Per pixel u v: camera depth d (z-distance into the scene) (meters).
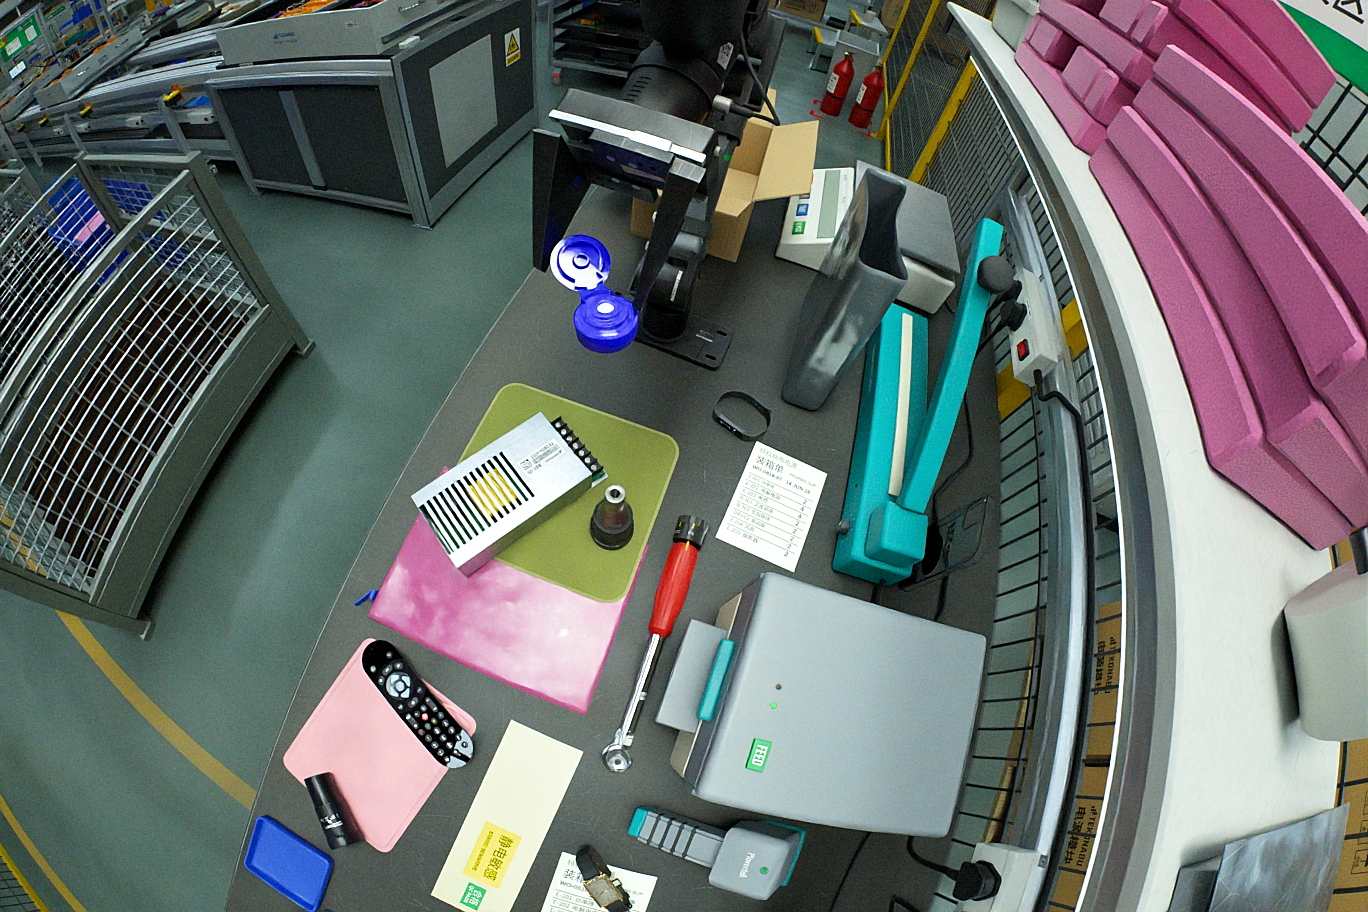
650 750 0.463
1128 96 0.211
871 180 0.559
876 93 2.514
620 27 2.292
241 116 1.492
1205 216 0.141
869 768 0.327
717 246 0.775
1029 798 0.316
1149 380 0.148
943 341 0.780
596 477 0.586
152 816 0.739
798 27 3.788
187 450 1.093
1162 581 0.114
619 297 0.334
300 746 0.403
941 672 0.368
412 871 0.364
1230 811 0.068
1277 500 0.119
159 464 0.993
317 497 1.312
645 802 0.436
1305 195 0.076
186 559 1.142
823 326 0.540
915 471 0.496
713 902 0.387
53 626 0.889
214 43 1.675
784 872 0.359
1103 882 0.085
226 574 1.153
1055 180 0.238
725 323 0.730
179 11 2.259
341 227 1.837
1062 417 0.493
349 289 1.681
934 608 0.565
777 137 0.782
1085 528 0.425
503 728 0.455
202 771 0.868
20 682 0.733
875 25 2.803
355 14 1.102
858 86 2.746
